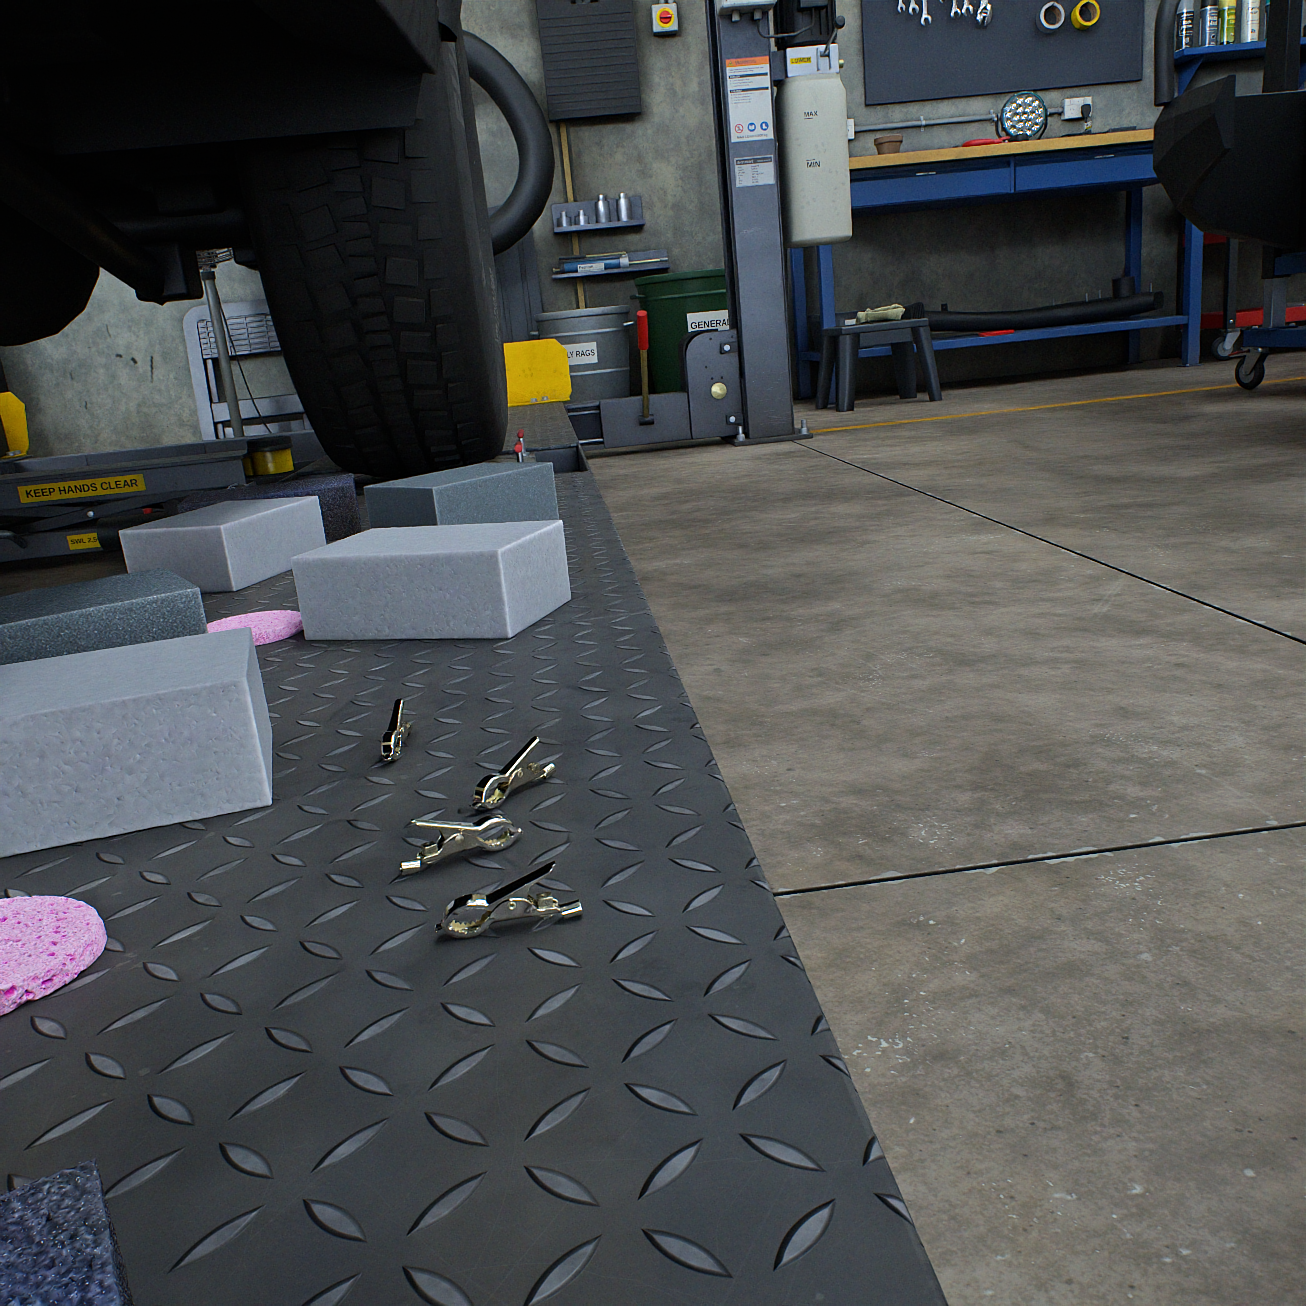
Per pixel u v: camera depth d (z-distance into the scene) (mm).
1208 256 5235
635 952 369
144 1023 357
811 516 2167
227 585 1033
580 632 773
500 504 1152
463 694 661
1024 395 4210
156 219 1722
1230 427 2802
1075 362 5302
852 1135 278
